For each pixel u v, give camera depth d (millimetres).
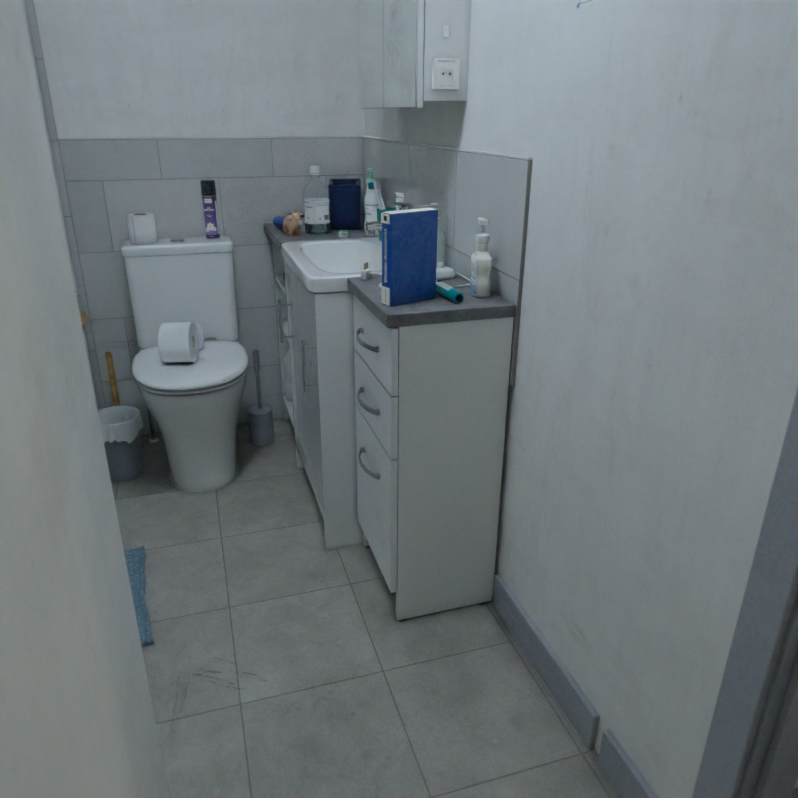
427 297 1520
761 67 821
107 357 2485
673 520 1075
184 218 2482
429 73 1596
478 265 1510
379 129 2376
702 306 961
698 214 949
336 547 2037
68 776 492
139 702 880
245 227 2557
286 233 2327
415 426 1536
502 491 1704
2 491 416
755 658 918
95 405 803
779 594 866
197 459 2274
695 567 1037
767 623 891
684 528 1051
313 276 1721
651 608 1157
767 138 824
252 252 2600
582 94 1183
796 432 813
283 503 2271
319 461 1968
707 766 1039
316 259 2183
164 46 2270
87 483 696
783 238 818
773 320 846
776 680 906
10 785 371
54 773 457
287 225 2294
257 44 2348
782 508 846
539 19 1291
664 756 1168
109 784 632
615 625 1271
